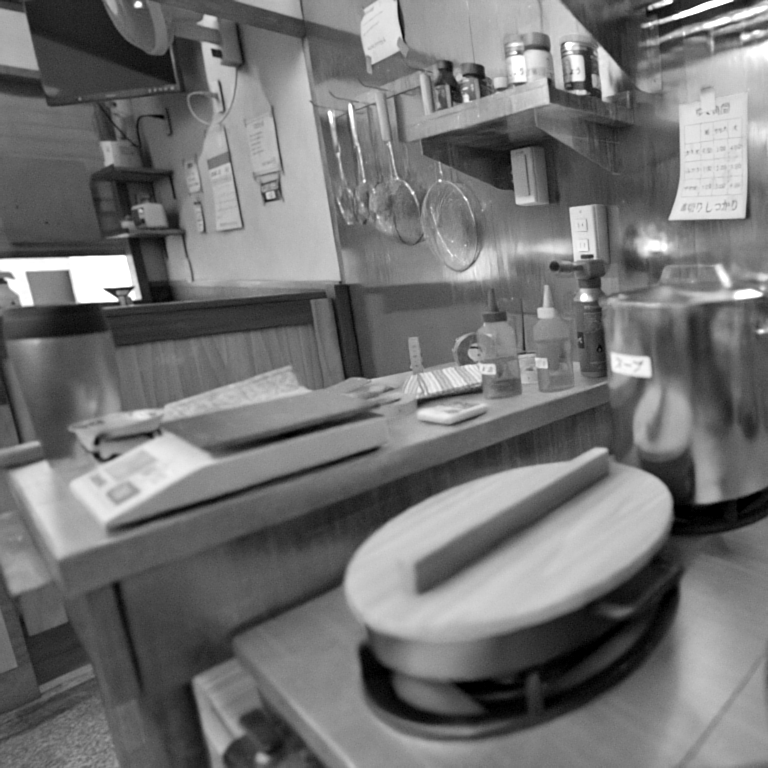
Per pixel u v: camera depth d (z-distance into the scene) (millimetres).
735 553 655
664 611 538
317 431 625
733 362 672
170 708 527
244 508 552
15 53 2538
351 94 1587
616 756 398
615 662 474
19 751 1147
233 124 2121
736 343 671
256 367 1622
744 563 633
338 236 1786
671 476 685
